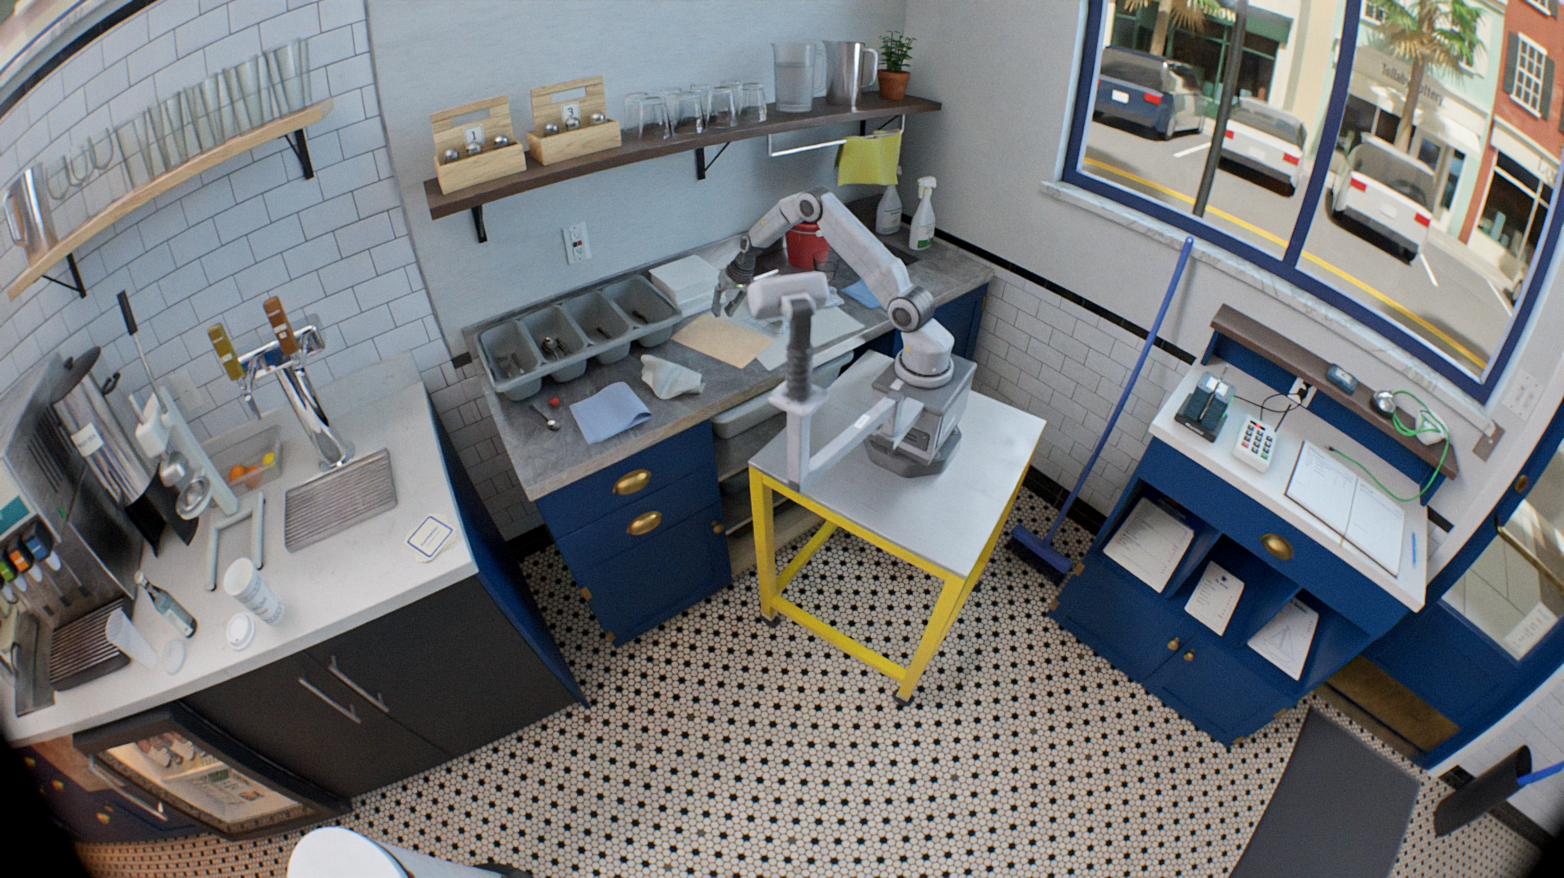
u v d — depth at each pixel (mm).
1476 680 610
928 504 1153
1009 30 1568
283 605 690
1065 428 1966
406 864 518
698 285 1584
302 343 865
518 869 907
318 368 1095
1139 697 1399
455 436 1472
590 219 1488
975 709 1446
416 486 1014
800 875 1019
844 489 1188
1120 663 1417
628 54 1325
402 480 1021
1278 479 969
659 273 1625
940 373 1140
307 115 704
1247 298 1270
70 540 333
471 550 942
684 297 1576
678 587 1580
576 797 1150
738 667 1578
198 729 452
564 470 1099
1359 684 1083
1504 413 616
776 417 1689
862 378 1510
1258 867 742
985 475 1220
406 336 1252
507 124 1097
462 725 1085
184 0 475
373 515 921
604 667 1532
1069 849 1011
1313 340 1127
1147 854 932
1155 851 932
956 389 1140
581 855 997
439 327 1308
